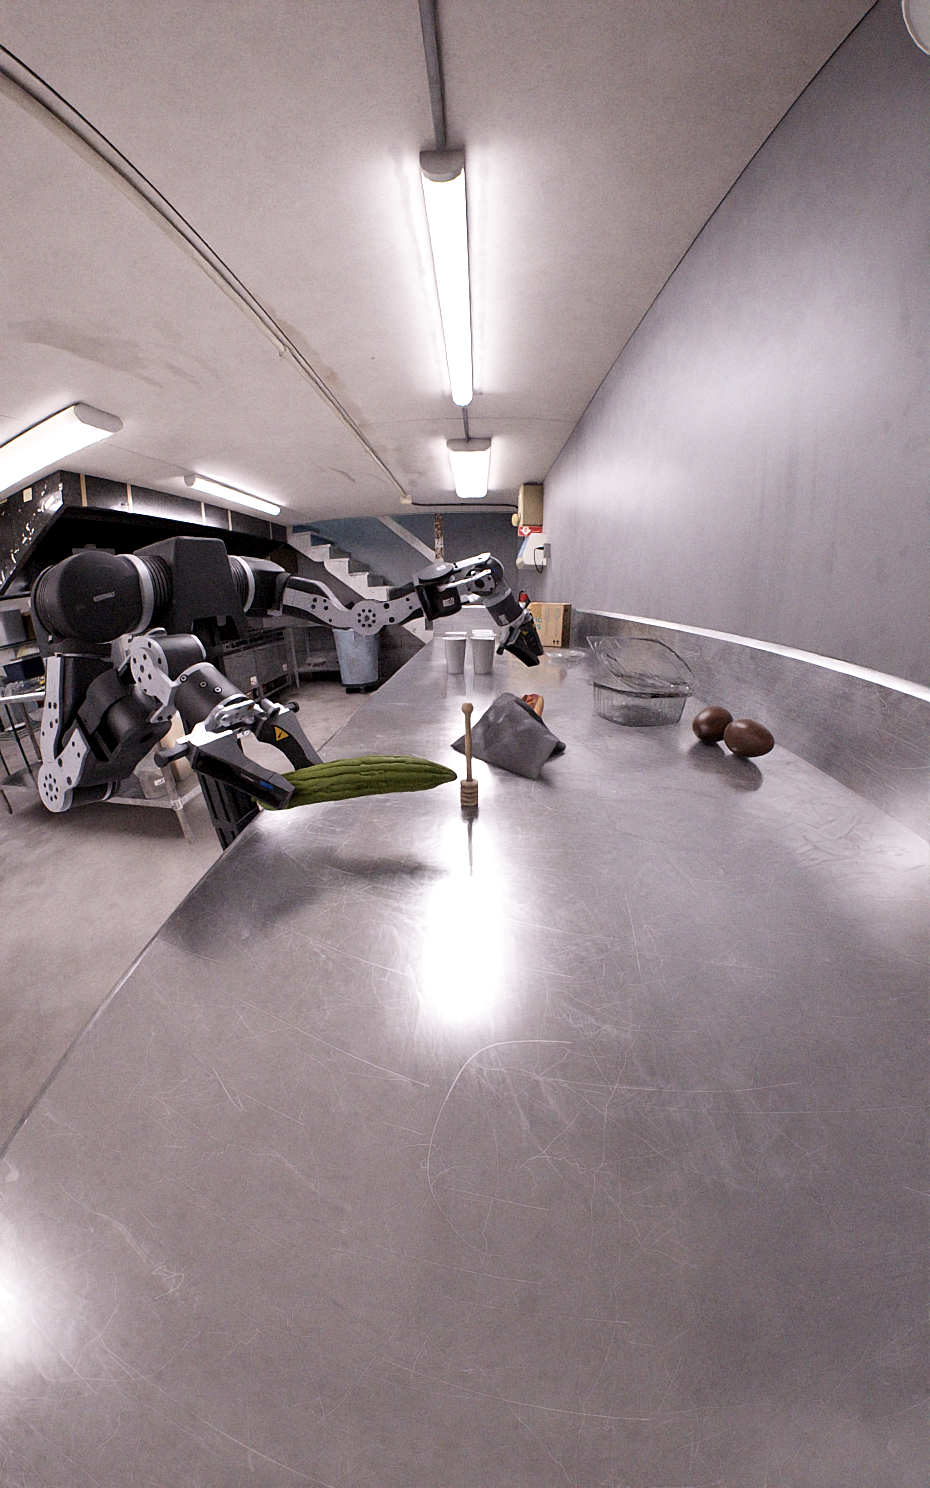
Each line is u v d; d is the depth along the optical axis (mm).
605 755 529
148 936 1234
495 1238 97
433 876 305
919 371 197
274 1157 120
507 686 920
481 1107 149
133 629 385
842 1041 147
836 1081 129
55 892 1368
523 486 2836
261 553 4158
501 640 667
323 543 4496
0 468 919
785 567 540
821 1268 60
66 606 283
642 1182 111
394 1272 84
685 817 377
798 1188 92
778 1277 63
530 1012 196
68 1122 107
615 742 576
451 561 5009
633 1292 73
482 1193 114
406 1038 182
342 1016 192
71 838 1783
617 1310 68
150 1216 84
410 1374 51
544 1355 57
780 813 374
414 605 618
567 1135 134
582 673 1085
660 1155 120
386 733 619
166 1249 75
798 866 291
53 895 1348
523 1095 153
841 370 303
